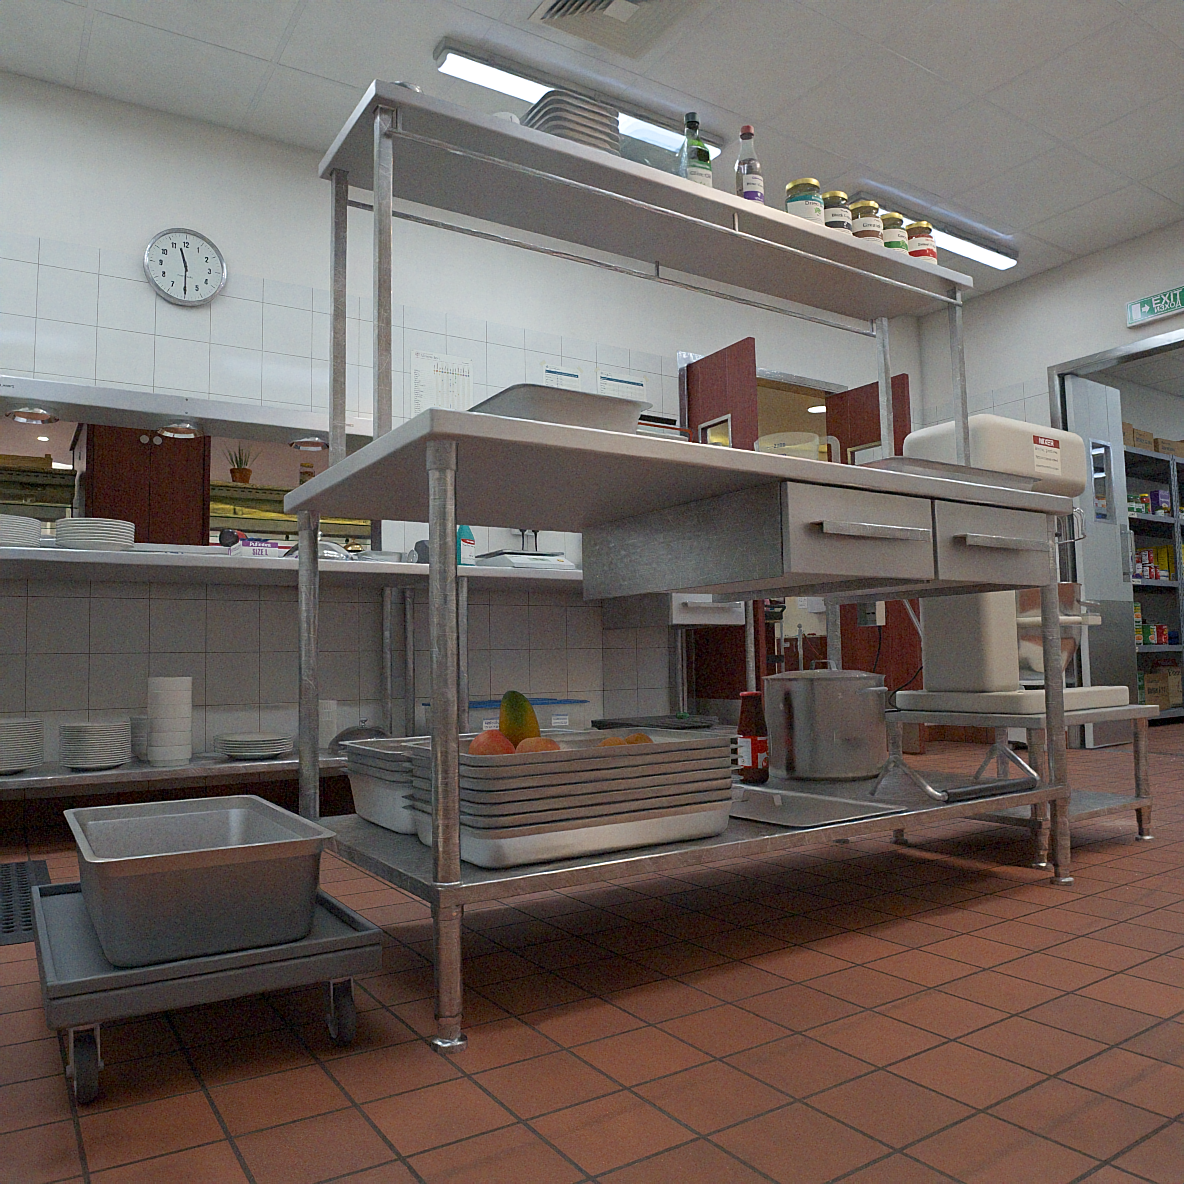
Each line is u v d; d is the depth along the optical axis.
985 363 5.561
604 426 1.517
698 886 2.212
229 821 1.717
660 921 1.921
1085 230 4.726
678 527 1.940
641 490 1.772
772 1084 1.164
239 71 3.326
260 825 1.642
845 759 2.316
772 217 2.023
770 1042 1.294
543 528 2.250
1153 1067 1.165
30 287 3.266
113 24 3.041
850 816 1.772
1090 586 5.102
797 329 5.364
